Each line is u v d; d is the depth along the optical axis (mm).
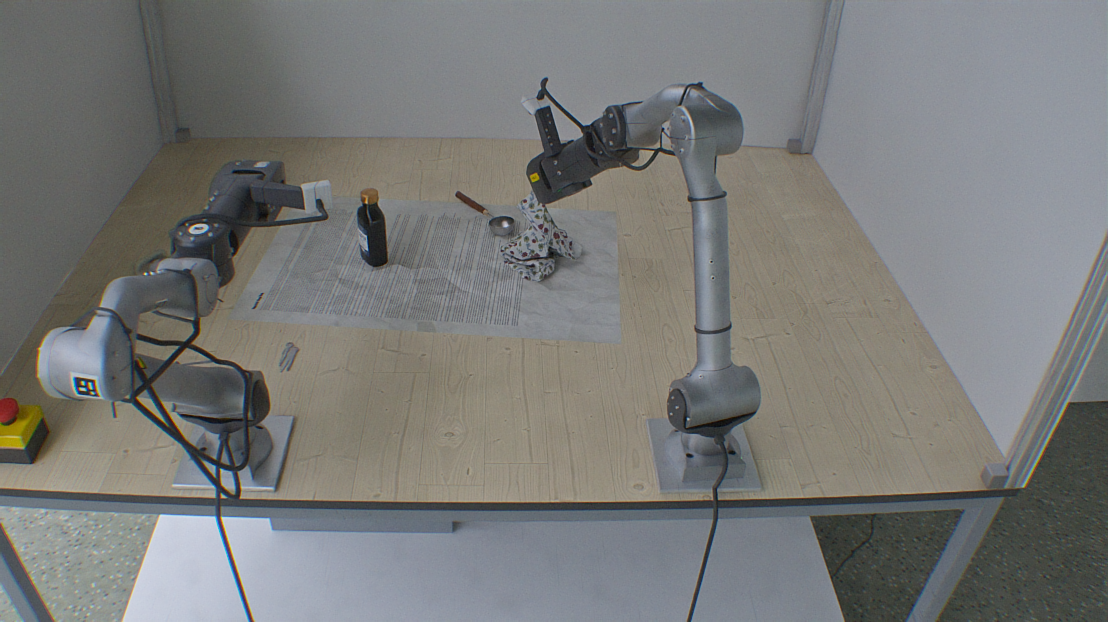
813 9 1882
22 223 1329
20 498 1108
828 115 1958
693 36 1912
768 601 1824
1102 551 2243
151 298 846
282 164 1202
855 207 1810
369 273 1548
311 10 1832
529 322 1451
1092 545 2262
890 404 1321
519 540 1937
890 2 1607
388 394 1288
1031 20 1139
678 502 1145
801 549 1945
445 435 1223
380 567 1853
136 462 1141
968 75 1328
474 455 1194
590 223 1730
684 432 1134
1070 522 2335
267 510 1134
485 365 1354
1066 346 1046
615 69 1952
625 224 1735
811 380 1361
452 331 1421
